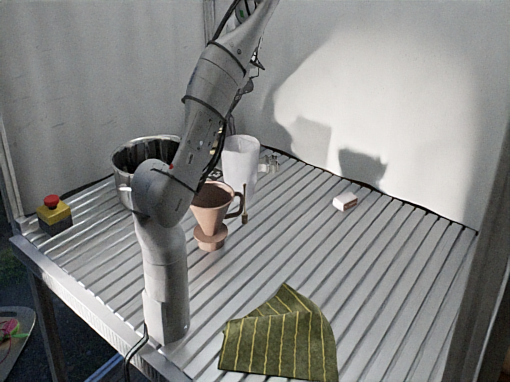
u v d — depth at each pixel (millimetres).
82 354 2037
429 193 1384
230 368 891
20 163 1259
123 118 1523
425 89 1292
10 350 2040
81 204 1369
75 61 1325
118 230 1266
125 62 1475
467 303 455
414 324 1023
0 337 2078
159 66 1589
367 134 1458
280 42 1558
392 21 1294
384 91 1375
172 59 1623
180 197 811
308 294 1073
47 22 1232
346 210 1379
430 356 934
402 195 1437
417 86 1301
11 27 1149
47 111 1296
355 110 1446
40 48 1234
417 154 1367
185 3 1618
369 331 987
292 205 1394
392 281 1120
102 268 1131
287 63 1567
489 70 1167
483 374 500
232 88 838
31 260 1167
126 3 1416
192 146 809
